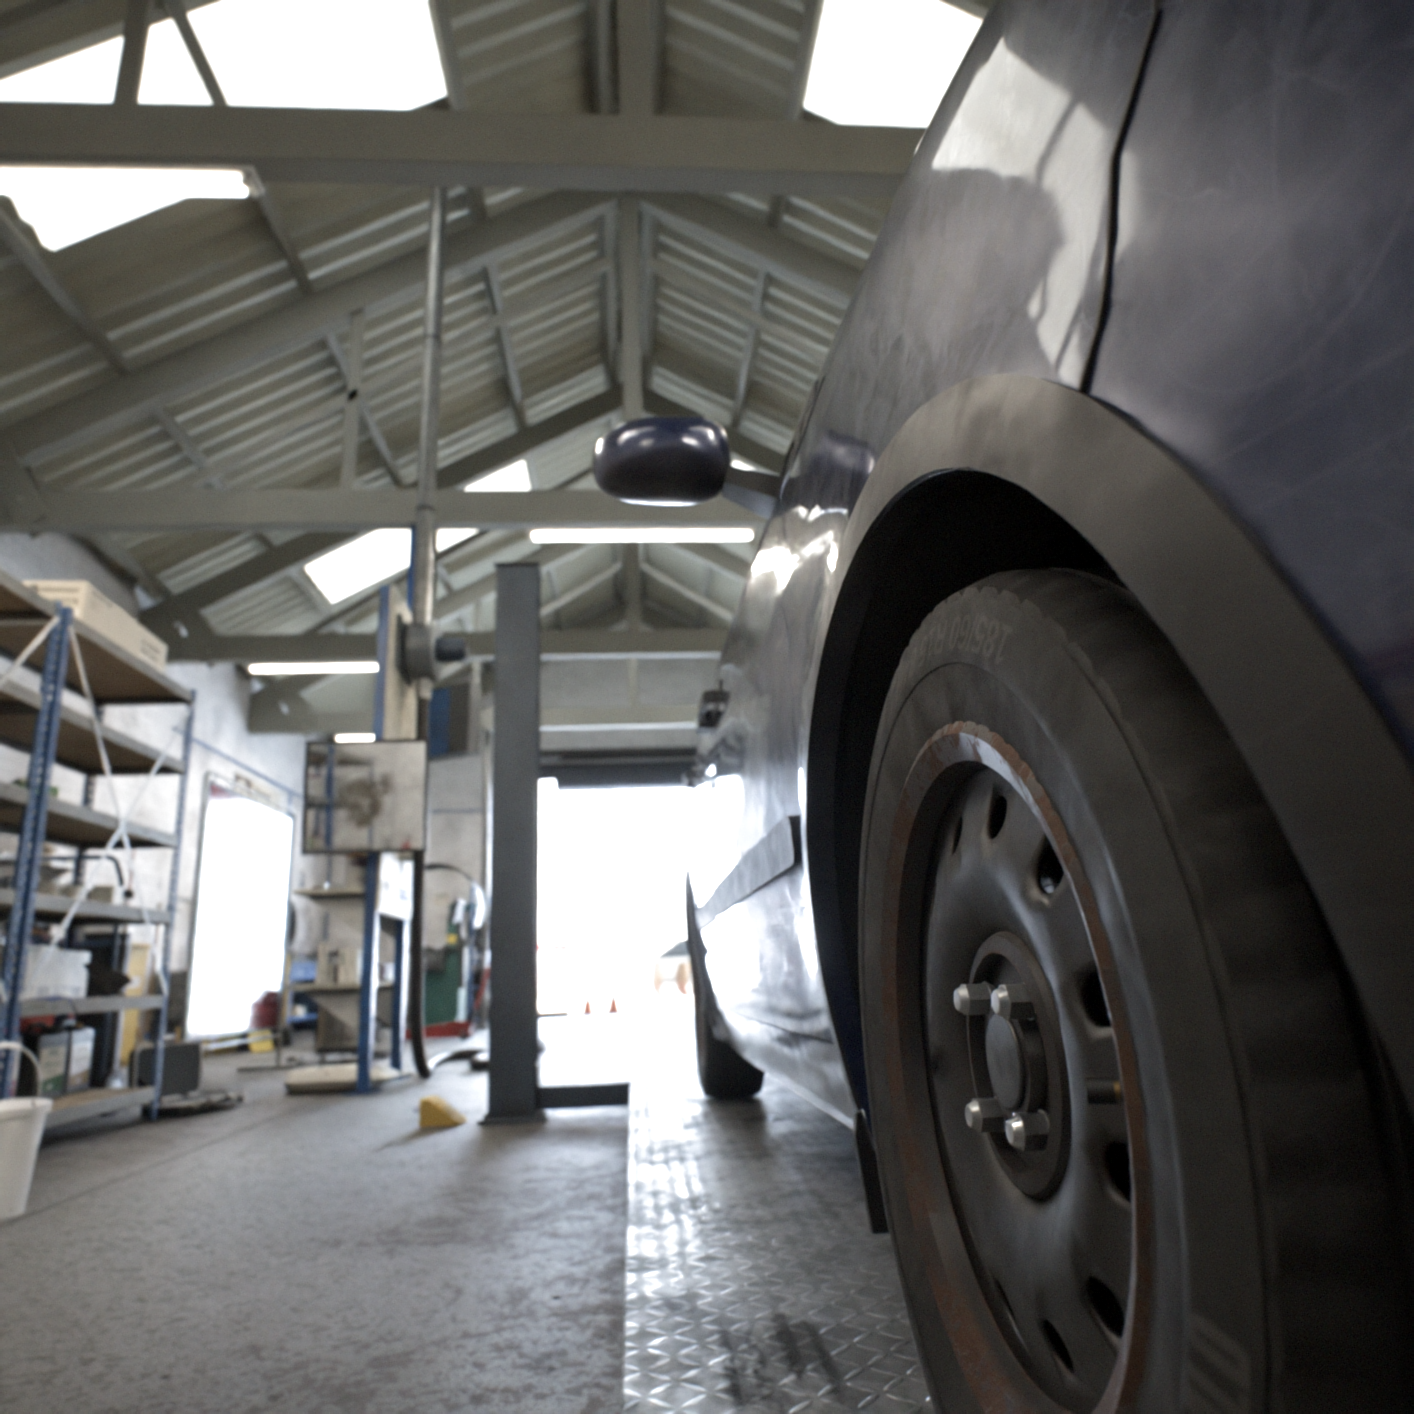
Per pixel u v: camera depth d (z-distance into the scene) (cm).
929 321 60.7
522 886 393.8
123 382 638.8
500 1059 376.1
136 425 711.2
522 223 696.0
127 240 577.2
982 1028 65.1
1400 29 25.1
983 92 53.1
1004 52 50.3
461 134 355.7
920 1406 82.2
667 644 911.9
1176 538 32.6
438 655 574.3
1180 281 34.4
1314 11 28.0
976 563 78.0
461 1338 147.0
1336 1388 29.7
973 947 65.2
